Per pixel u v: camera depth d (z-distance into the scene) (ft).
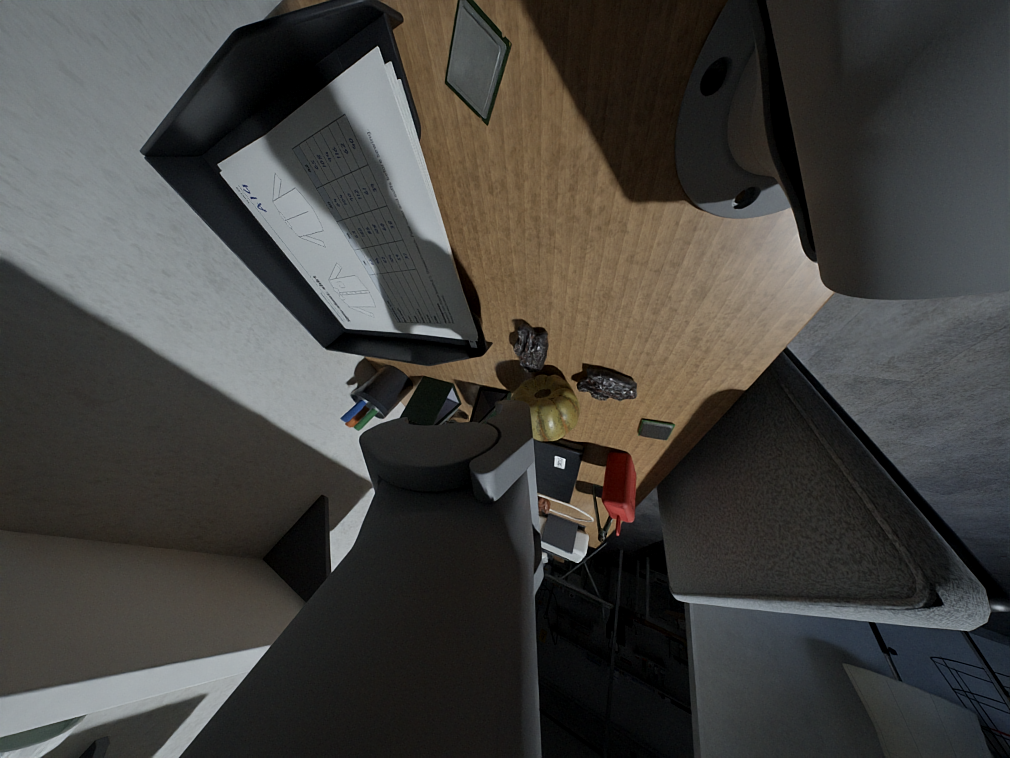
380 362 1.565
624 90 0.387
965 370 2.047
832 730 4.453
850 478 0.543
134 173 0.726
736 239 0.472
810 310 0.508
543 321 0.819
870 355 2.256
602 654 14.319
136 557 0.803
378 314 1.045
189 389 0.924
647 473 1.307
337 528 1.663
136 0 0.667
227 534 1.110
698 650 5.511
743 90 0.283
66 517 0.726
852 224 0.189
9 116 0.556
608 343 0.783
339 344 1.254
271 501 1.260
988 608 0.366
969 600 0.373
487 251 0.704
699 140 0.367
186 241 0.848
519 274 0.721
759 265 0.487
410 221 0.649
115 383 0.768
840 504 0.543
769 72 0.229
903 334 2.044
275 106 0.563
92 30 0.622
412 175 0.556
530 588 0.205
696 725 4.803
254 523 1.204
